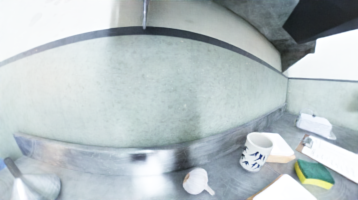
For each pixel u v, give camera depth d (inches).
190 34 6.24
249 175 5.08
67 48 3.33
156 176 6.19
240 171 5.86
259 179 4.26
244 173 5.49
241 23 7.83
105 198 2.88
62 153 3.22
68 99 3.96
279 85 14.31
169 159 6.38
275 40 9.38
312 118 7.01
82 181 3.21
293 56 10.18
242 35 8.04
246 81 8.97
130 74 5.47
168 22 5.61
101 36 4.27
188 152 6.82
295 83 15.32
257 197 2.22
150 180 5.65
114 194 3.47
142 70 5.68
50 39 2.38
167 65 6.13
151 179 5.77
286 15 3.93
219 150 8.09
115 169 5.06
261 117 10.91
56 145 3.00
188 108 7.09
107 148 5.13
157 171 6.26
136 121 6.02
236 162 7.16
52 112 3.31
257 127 10.48
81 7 2.94
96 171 4.48
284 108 17.42
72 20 2.94
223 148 8.26
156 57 5.82
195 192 3.94
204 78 7.13
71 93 4.03
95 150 4.49
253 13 6.09
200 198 4.06
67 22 2.78
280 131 10.22
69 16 2.70
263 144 6.07
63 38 2.97
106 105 5.18
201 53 6.75
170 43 5.93
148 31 5.31
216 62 7.28
